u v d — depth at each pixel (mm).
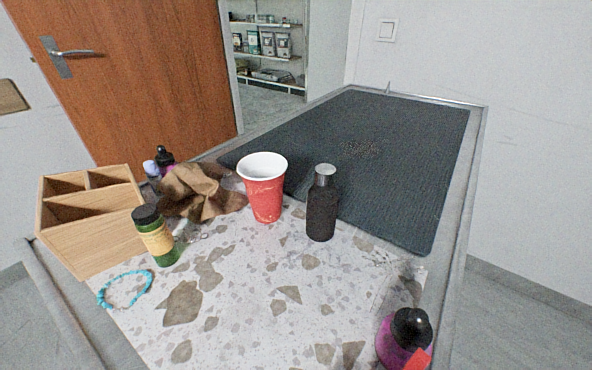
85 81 1079
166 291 318
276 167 409
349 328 283
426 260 363
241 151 624
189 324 285
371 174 540
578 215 936
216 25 1506
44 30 928
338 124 773
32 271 336
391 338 238
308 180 520
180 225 415
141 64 1238
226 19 1597
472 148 657
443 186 505
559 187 929
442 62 954
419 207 451
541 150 907
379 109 891
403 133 720
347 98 999
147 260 357
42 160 1170
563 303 1119
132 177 394
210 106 1670
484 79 905
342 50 2529
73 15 979
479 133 722
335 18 2418
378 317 293
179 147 1578
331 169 327
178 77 1418
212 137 1775
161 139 1459
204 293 317
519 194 1017
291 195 483
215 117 1737
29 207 1190
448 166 570
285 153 616
